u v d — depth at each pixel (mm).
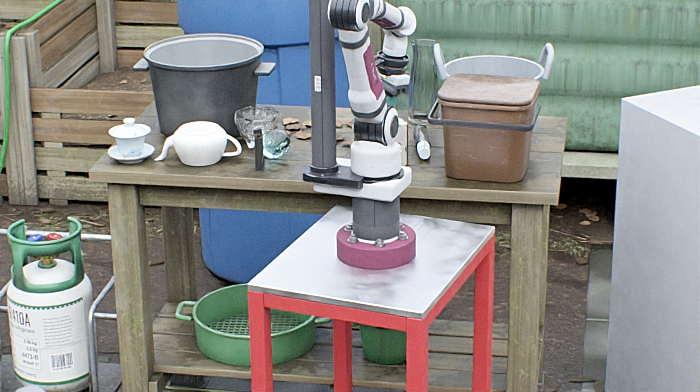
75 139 5504
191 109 3754
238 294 4111
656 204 3827
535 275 3542
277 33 4530
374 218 3210
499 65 3850
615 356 4119
